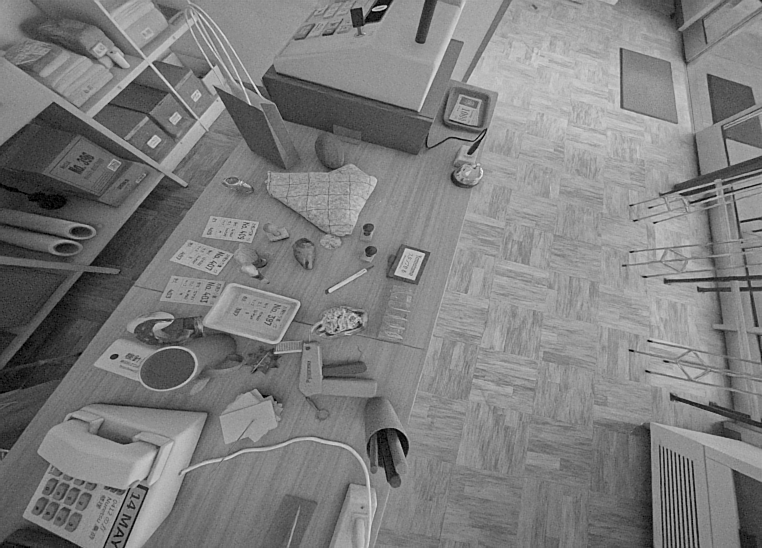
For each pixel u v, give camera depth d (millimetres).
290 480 328
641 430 1267
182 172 1393
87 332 1096
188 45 1335
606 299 1482
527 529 1073
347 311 370
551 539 1073
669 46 2493
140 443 266
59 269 1007
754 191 1961
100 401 328
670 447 1117
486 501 1086
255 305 386
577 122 1952
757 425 1057
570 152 1837
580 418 1247
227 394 349
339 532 296
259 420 317
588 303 1458
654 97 2175
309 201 414
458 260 1439
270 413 322
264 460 331
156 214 1300
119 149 1165
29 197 1012
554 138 1862
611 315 1453
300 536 311
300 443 342
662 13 2692
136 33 1003
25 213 975
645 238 1669
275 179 444
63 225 959
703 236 1741
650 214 1743
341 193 421
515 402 1232
